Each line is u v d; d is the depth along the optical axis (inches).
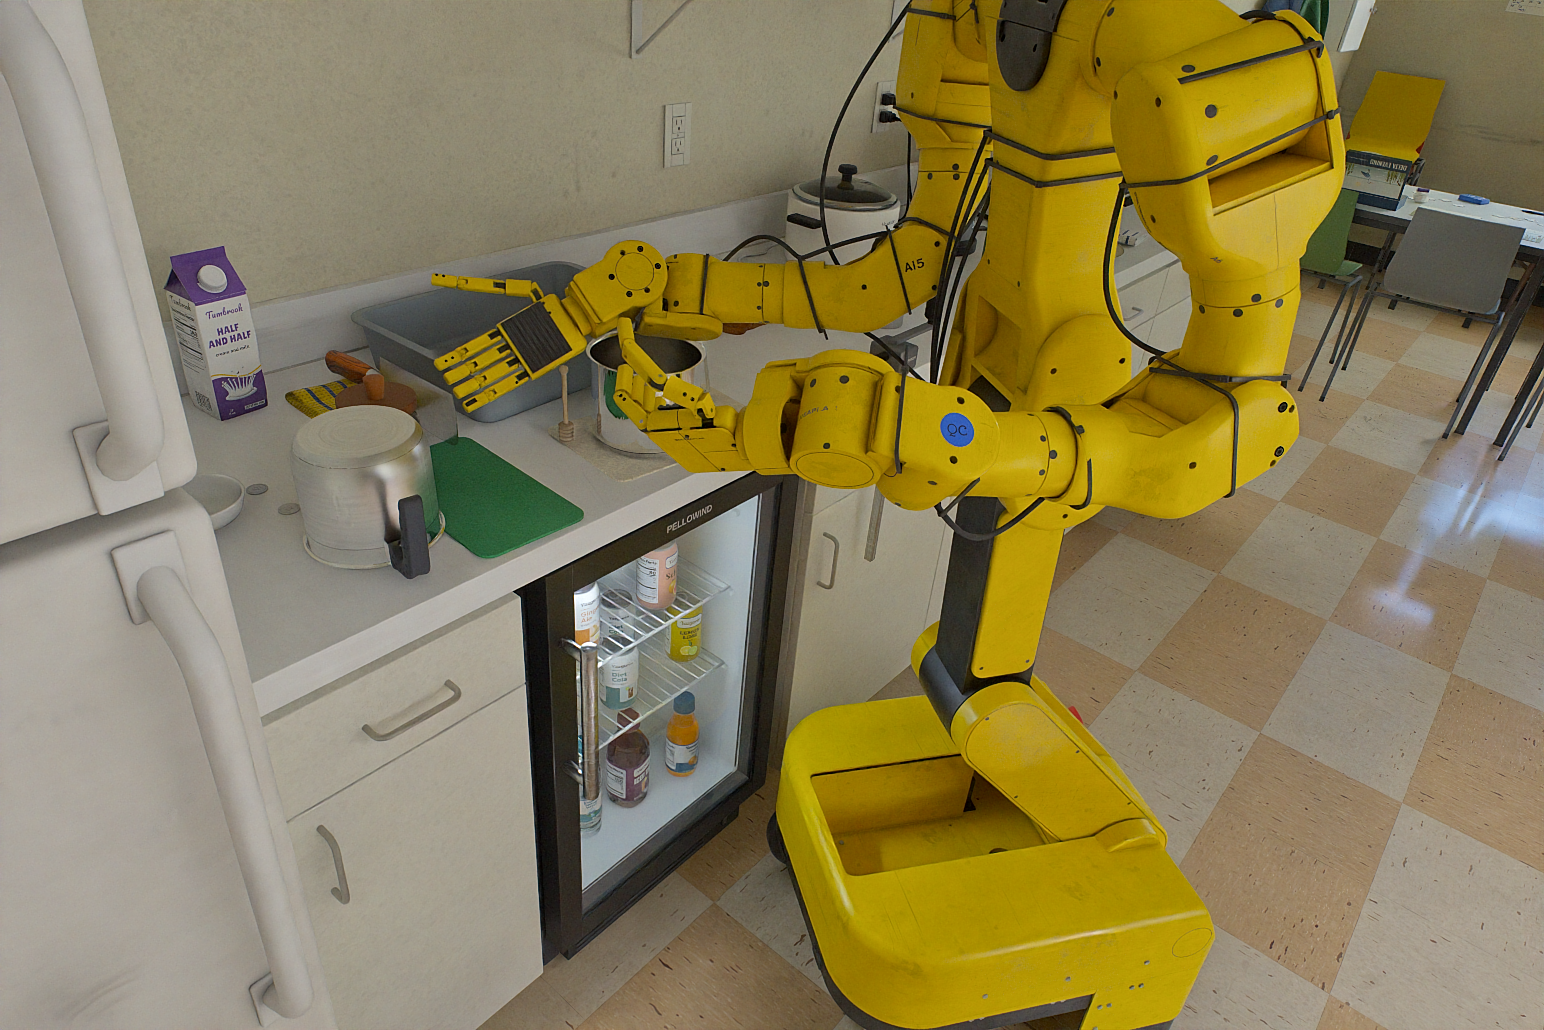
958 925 54.08
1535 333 200.90
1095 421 33.96
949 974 52.67
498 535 44.88
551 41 63.96
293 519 44.92
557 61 64.89
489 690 46.98
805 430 31.98
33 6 18.33
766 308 49.52
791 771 63.16
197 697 24.03
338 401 46.06
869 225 76.52
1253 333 33.33
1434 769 89.44
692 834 69.66
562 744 53.58
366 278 60.55
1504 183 213.81
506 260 67.01
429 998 52.95
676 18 71.06
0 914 24.72
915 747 65.38
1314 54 29.90
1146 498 34.48
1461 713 96.47
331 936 45.29
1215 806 83.39
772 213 86.68
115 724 25.08
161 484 23.38
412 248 62.14
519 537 44.88
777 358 65.39
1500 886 78.61
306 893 43.03
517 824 52.89
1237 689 96.77
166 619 23.67
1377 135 218.64
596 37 66.48
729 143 80.26
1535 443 153.65
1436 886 78.08
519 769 51.15
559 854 57.60
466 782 48.32
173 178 50.29
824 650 73.90
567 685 51.87
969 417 31.98
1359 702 96.62
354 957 47.06
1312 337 187.48
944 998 53.76
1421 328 197.56
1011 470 33.05
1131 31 32.12
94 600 23.46
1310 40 29.84
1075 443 33.70
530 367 48.17
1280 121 30.51
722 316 50.09
